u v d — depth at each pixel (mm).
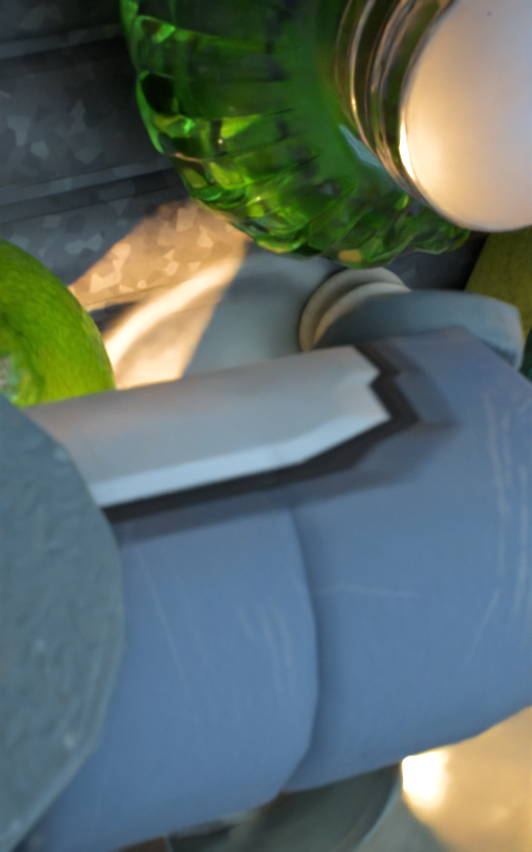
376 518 60
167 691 56
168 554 57
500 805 332
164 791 58
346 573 59
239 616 57
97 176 272
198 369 294
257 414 61
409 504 60
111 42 261
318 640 59
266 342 295
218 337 293
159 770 57
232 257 286
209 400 61
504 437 63
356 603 59
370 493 60
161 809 59
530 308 289
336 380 63
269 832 349
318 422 61
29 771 52
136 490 58
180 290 288
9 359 215
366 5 227
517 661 63
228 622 57
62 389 224
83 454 58
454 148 222
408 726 62
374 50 223
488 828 334
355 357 65
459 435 62
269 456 60
